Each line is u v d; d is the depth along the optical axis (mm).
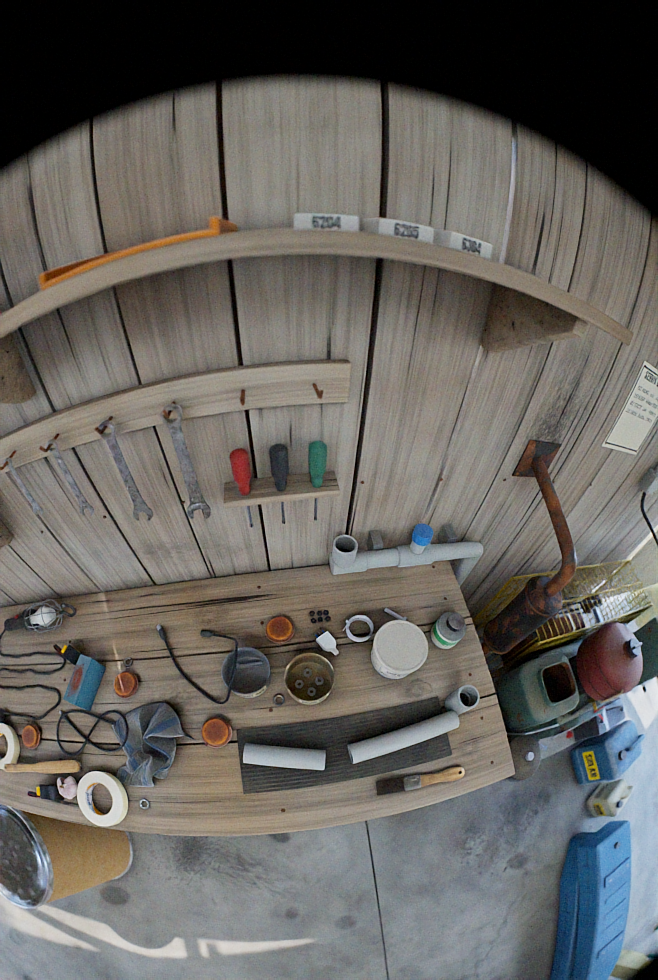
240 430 518
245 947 881
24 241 143
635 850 823
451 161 122
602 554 1082
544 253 221
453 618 703
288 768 627
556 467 642
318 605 826
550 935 691
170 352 376
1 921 635
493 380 453
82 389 385
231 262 290
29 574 732
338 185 186
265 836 1204
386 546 859
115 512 623
